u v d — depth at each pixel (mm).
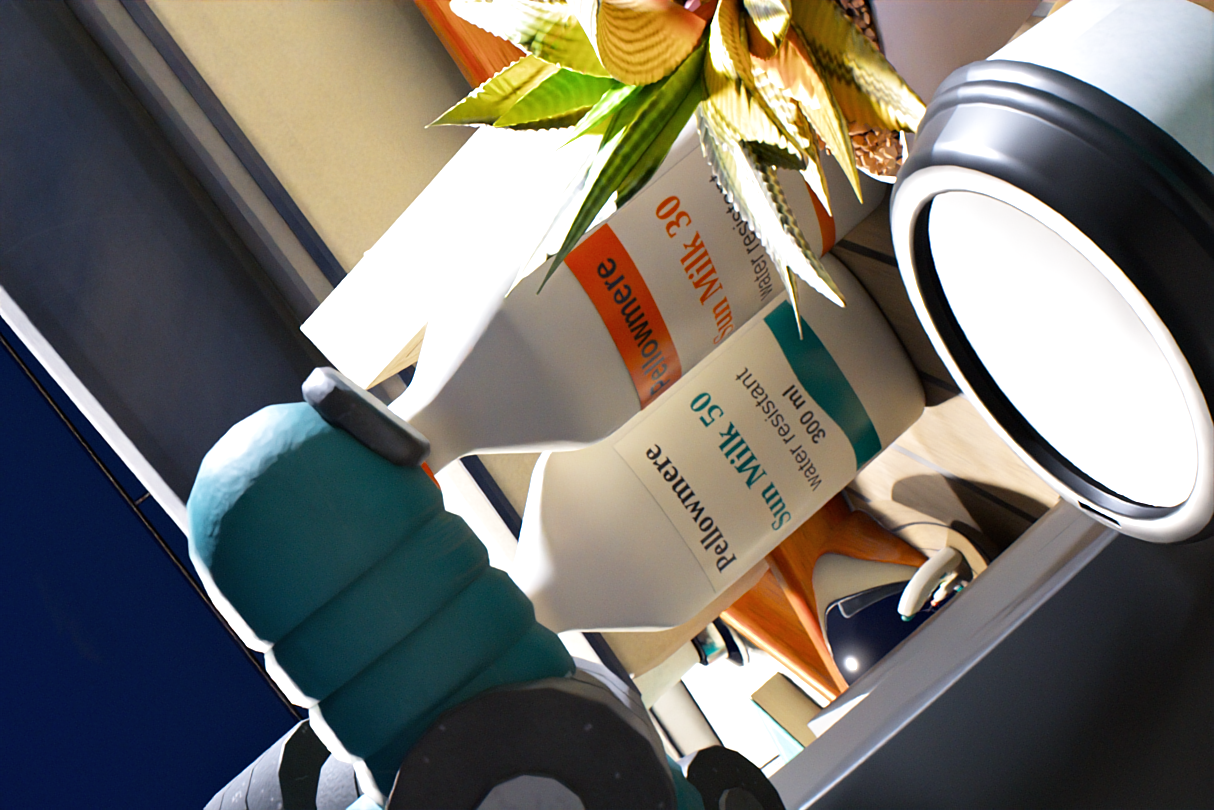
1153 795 189
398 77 612
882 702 257
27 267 663
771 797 132
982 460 480
